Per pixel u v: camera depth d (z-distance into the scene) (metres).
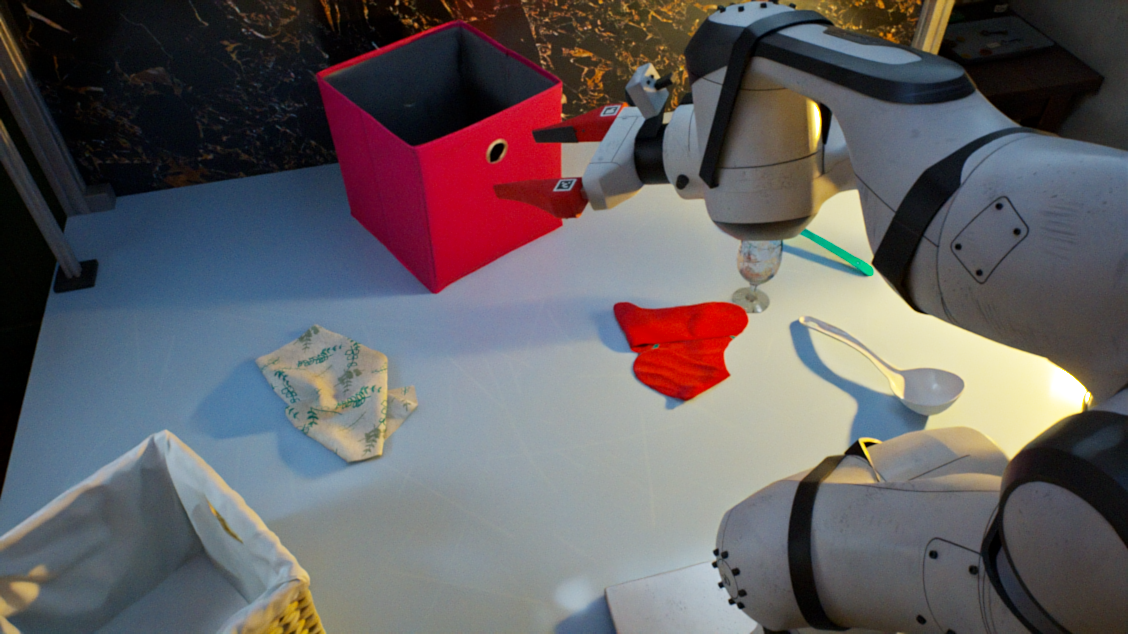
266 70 1.462
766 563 0.608
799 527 0.604
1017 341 0.417
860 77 0.497
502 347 1.285
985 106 0.473
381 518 1.079
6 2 1.283
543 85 1.334
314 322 1.324
